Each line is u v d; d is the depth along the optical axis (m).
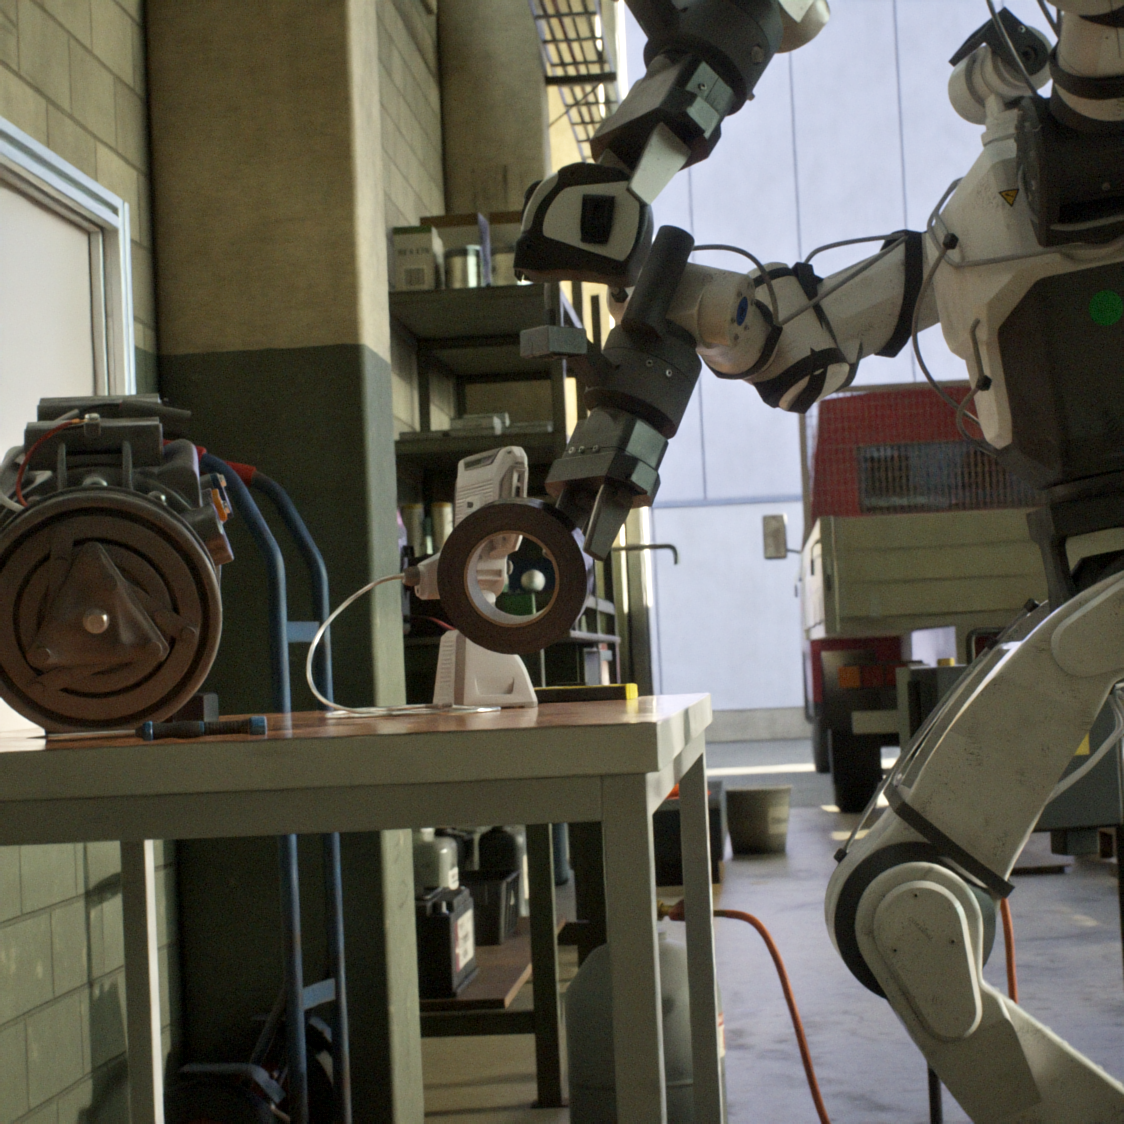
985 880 2.098
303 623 3.723
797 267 2.344
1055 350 2.072
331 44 3.927
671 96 1.713
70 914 3.285
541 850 4.296
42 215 2.694
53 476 1.950
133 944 2.834
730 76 1.770
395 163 6.873
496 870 5.458
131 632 1.861
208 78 3.941
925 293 2.345
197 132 3.939
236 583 3.903
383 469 4.041
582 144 11.871
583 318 6.931
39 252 2.676
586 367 2.026
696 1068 2.768
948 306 2.222
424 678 5.287
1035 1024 2.111
